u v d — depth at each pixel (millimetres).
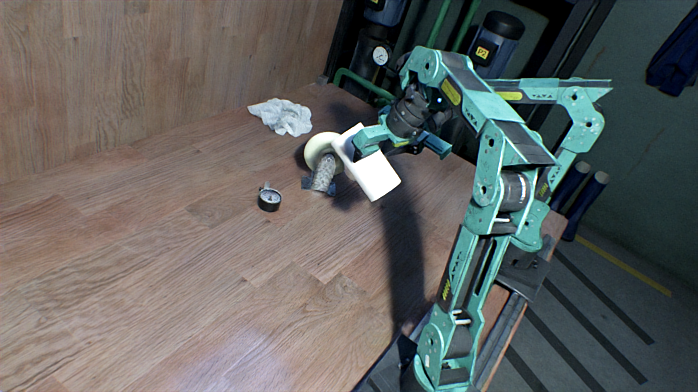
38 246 903
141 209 1051
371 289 1064
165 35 1129
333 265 1088
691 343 2474
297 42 1577
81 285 865
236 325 893
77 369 750
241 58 1393
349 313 993
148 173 1148
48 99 978
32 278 848
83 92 1034
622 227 2981
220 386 795
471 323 765
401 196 1384
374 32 2516
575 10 2068
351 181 1370
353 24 3546
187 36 1185
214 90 1372
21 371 725
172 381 778
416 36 3305
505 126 670
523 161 608
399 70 889
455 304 781
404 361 866
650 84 2597
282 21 1455
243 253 1037
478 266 755
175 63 1200
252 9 1321
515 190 654
